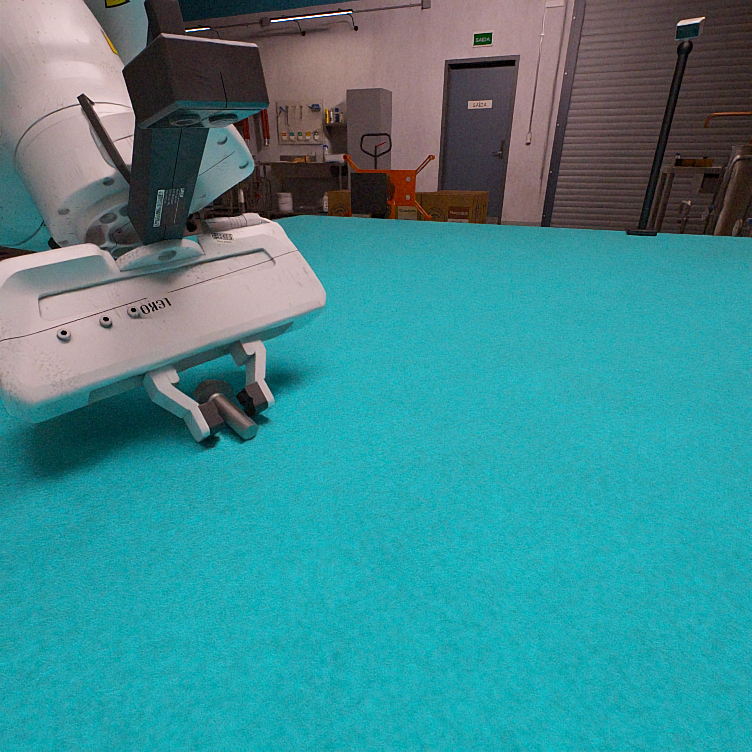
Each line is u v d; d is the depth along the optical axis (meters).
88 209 0.267
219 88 0.182
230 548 0.207
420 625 0.173
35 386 0.224
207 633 0.170
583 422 0.307
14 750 0.136
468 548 0.207
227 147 0.281
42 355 0.230
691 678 0.155
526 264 0.770
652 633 0.170
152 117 0.189
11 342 0.223
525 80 5.899
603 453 0.274
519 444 0.283
